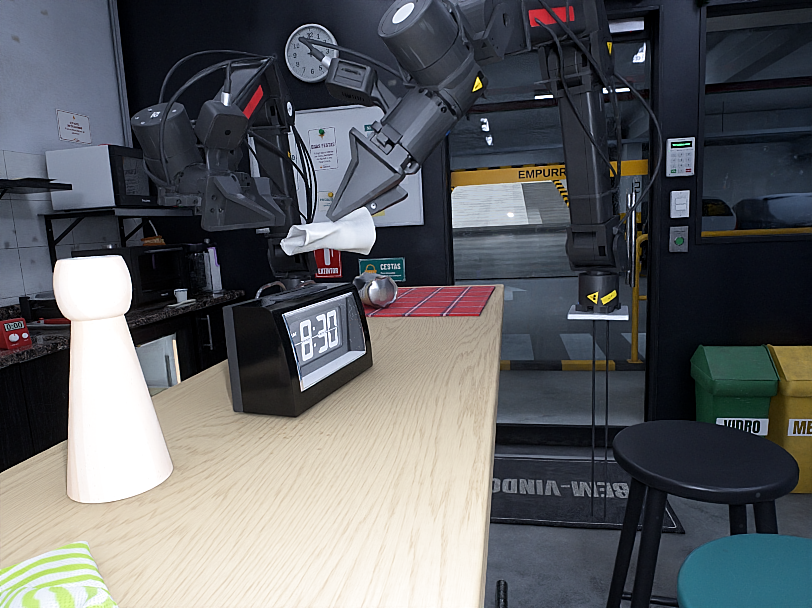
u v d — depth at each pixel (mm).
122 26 2765
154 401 520
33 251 2245
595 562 1833
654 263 2458
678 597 655
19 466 381
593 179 748
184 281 2659
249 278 2855
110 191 2229
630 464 996
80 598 192
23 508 320
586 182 756
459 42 475
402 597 228
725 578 667
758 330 2393
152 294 2417
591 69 696
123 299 330
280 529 286
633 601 998
